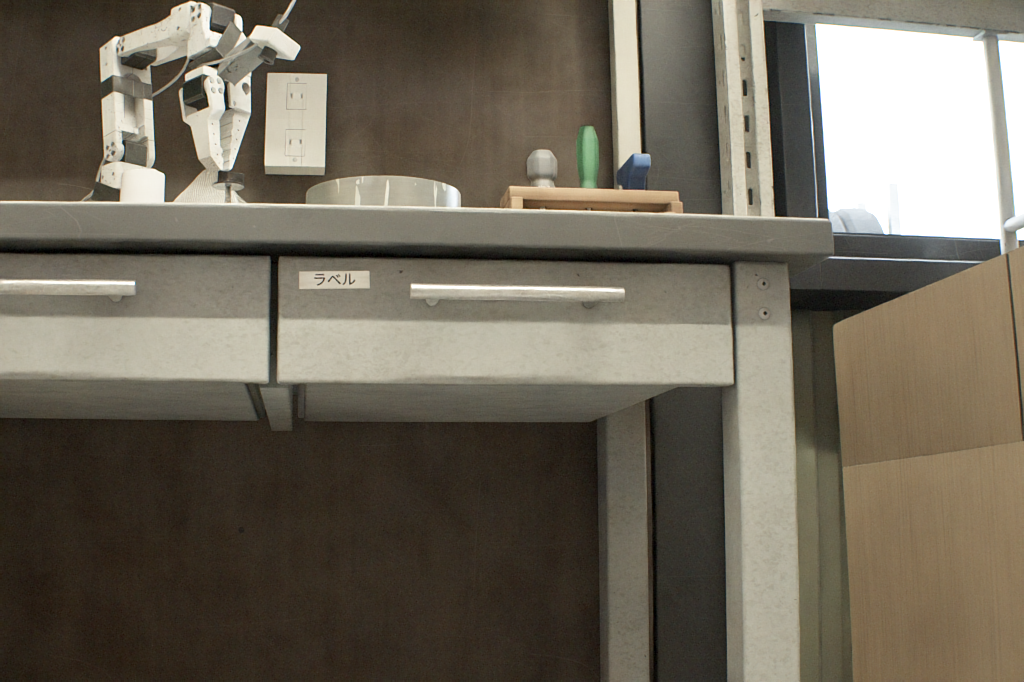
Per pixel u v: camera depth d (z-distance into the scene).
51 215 1.018
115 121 1.387
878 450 1.497
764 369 1.117
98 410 1.377
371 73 1.715
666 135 1.775
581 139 1.613
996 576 1.226
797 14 1.772
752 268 1.128
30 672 1.546
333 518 1.628
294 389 1.567
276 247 1.058
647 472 1.693
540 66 1.750
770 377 1.116
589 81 1.757
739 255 1.107
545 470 1.675
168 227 1.031
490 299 1.051
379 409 1.379
